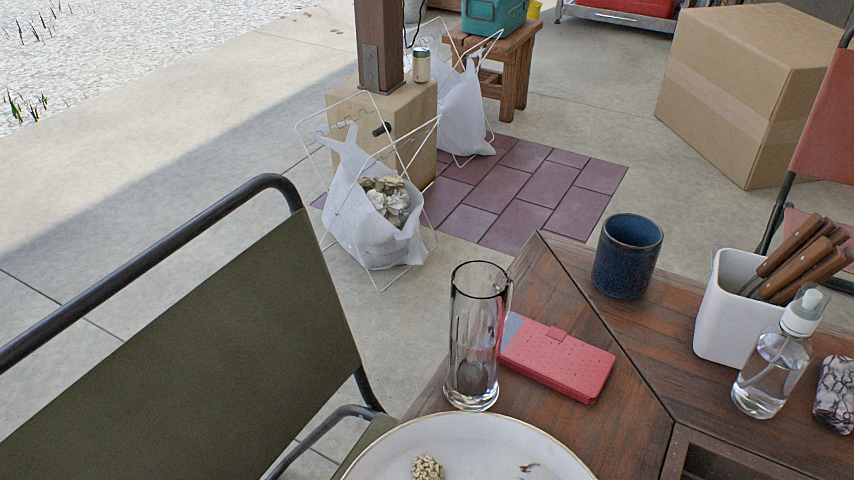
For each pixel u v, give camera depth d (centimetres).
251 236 209.6
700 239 207.9
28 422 57.6
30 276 192.7
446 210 222.1
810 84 206.1
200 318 74.3
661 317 78.1
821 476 59.9
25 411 151.0
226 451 80.3
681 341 74.7
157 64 338.6
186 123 279.0
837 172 147.7
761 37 225.2
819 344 74.2
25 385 157.6
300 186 235.3
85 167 247.5
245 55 348.2
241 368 81.3
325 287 92.3
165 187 235.0
